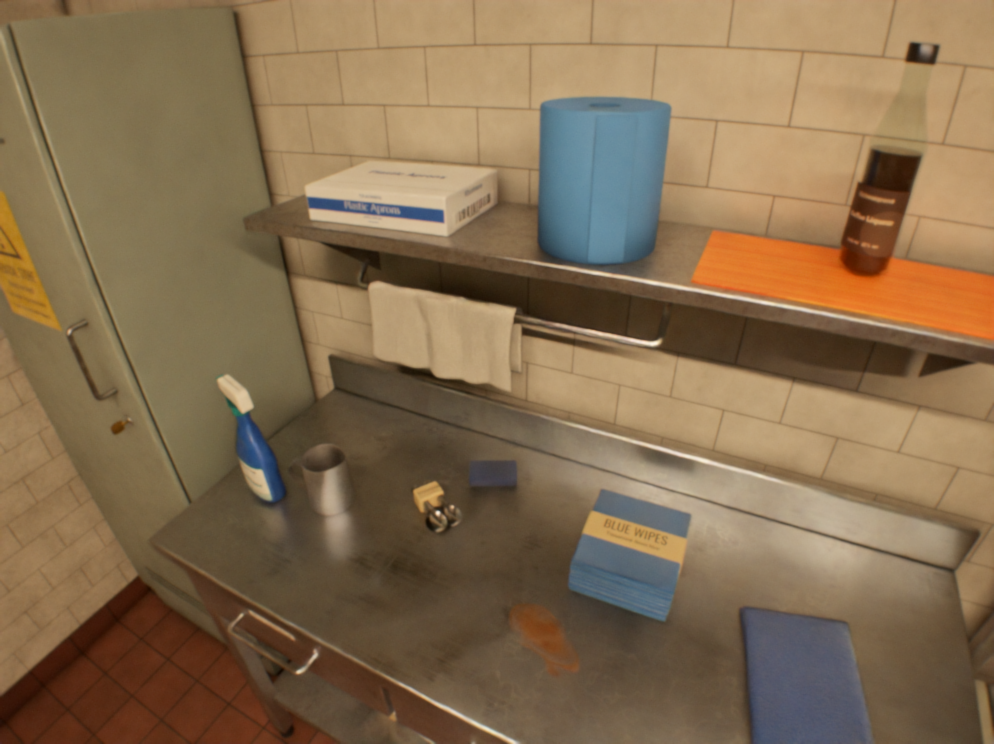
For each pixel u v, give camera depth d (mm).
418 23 910
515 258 751
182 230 1072
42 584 1573
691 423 1055
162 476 1203
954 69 614
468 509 1090
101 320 970
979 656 924
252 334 1303
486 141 964
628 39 779
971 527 863
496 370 1065
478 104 936
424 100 978
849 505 942
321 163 1158
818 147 735
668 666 803
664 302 897
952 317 573
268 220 942
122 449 1248
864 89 674
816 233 791
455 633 864
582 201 682
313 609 905
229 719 1564
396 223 858
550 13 809
